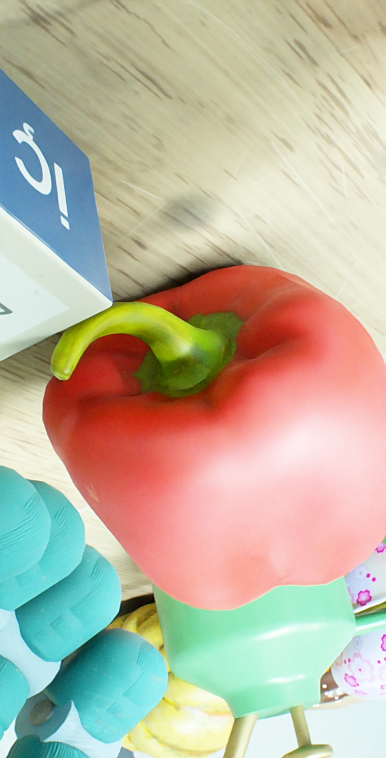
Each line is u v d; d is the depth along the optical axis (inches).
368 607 16.18
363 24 6.65
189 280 9.12
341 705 40.50
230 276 8.54
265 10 6.39
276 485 6.84
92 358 8.30
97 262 6.58
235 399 6.87
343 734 41.34
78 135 7.14
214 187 8.01
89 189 7.05
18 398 10.40
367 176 8.26
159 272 8.92
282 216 8.54
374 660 15.62
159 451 6.78
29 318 6.46
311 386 6.84
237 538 7.07
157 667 5.89
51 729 5.54
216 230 8.53
